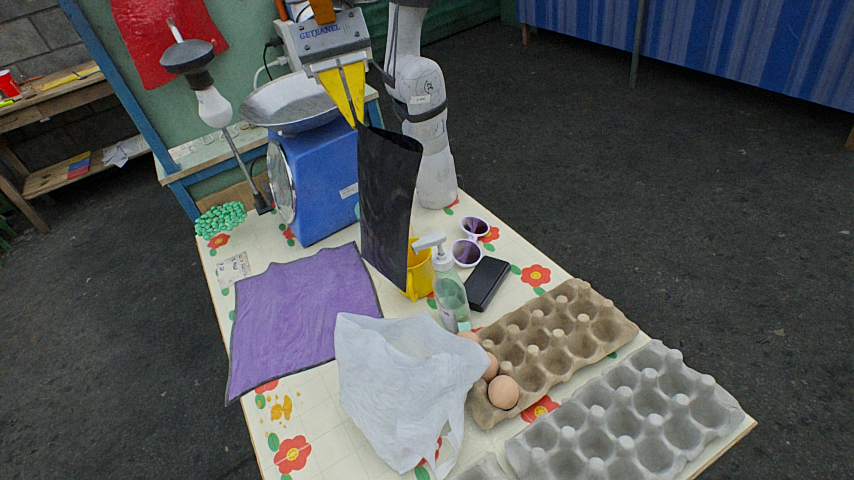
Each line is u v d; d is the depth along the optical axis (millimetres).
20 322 2153
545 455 573
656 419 577
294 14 563
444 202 1054
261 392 776
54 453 1586
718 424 596
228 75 1192
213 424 1560
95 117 2956
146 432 1583
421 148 551
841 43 1834
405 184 564
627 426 621
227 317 924
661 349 686
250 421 739
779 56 2049
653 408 634
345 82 1021
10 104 2379
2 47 2572
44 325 2106
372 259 698
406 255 648
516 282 856
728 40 2209
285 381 784
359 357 618
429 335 678
